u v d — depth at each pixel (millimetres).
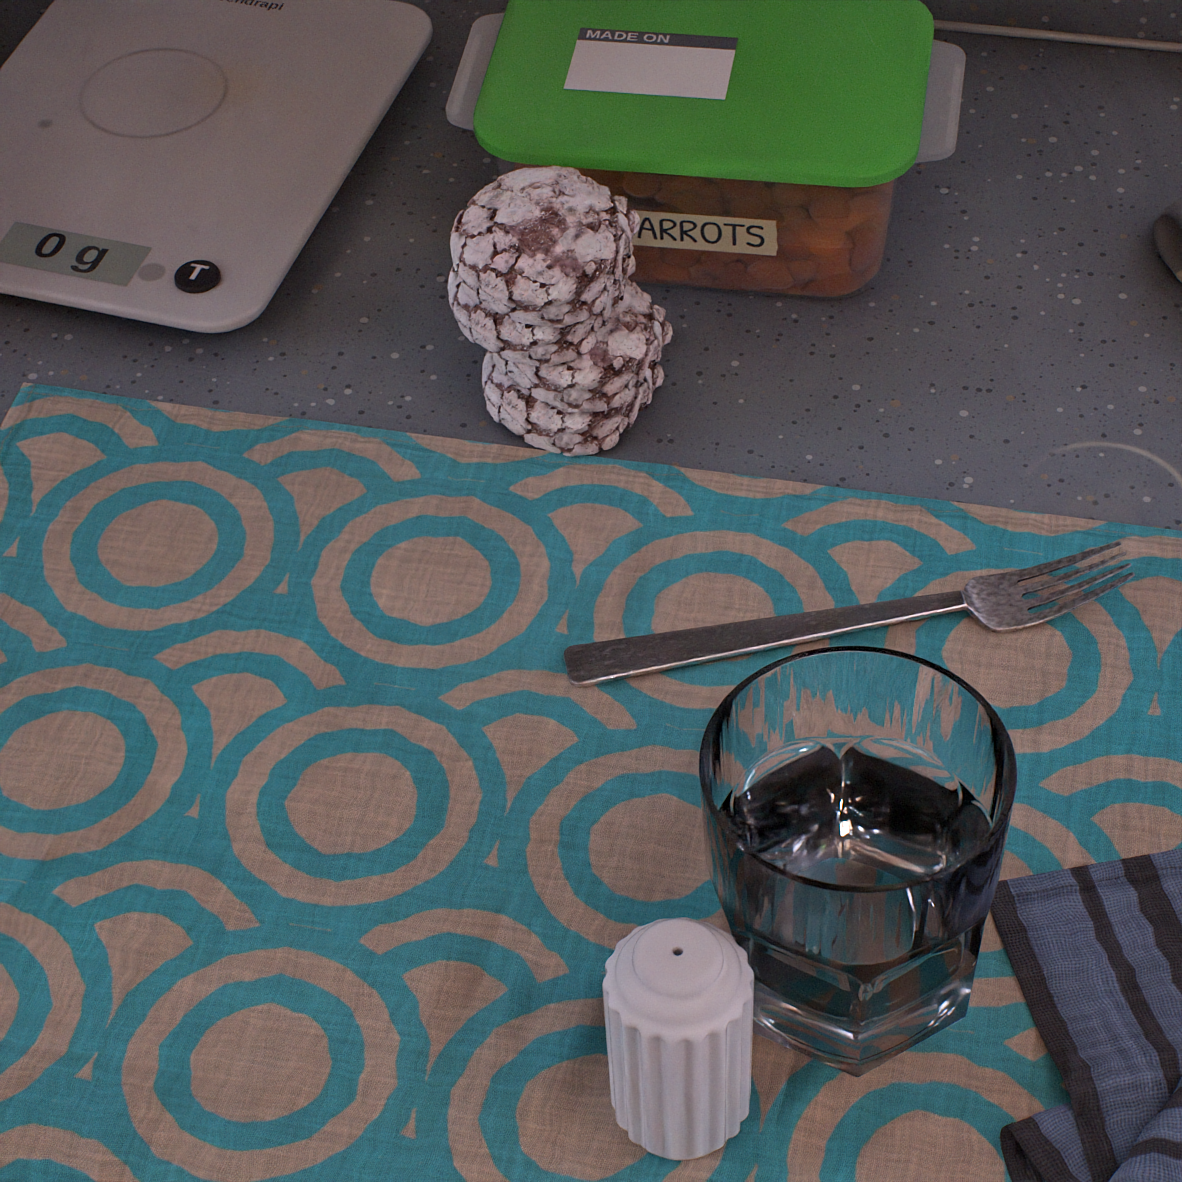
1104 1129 770
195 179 1073
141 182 1073
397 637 920
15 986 827
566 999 815
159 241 1047
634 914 836
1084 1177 763
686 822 860
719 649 904
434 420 997
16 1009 821
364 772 880
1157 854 843
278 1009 818
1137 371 1000
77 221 1058
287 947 832
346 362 1021
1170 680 894
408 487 971
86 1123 788
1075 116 1108
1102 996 807
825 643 911
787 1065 796
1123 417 984
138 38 1142
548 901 840
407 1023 812
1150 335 1014
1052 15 1139
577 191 935
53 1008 821
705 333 1024
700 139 988
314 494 970
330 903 843
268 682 908
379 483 973
